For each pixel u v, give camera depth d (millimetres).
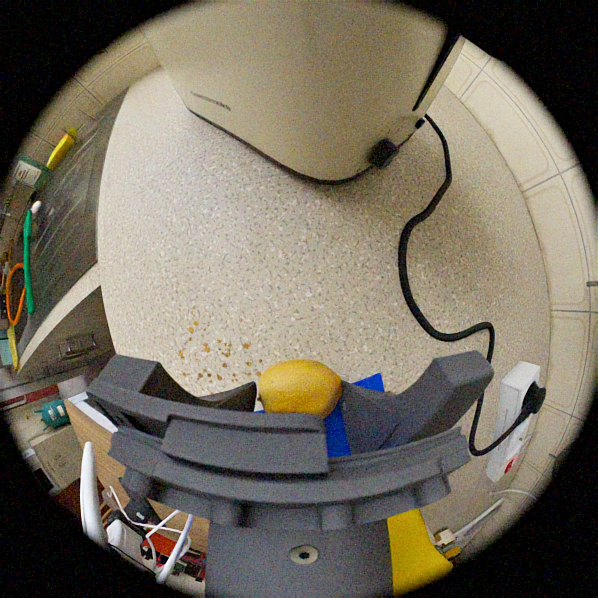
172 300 164
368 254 159
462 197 156
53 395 1043
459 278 157
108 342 642
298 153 116
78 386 1118
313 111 74
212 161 164
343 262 160
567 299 105
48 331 173
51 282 173
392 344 159
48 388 961
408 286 152
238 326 162
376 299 159
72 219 175
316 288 161
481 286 156
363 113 71
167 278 164
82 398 268
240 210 162
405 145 158
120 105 169
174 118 166
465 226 156
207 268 163
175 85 102
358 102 63
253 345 162
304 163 126
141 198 166
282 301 161
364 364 159
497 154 153
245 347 161
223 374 162
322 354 160
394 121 87
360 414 94
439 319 157
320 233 161
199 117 150
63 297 171
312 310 161
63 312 171
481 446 153
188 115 165
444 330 157
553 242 118
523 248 153
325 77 50
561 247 102
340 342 160
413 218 152
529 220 151
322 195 161
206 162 164
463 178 156
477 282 156
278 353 161
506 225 154
